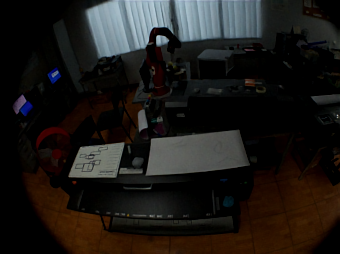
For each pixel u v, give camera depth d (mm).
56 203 1816
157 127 1610
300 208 1481
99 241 1457
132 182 996
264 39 3191
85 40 3086
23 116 2417
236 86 1563
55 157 1960
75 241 1421
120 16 2783
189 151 1092
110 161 1094
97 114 3329
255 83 1598
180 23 2961
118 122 2227
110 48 3218
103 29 2911
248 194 997
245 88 1548
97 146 1219
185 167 1002
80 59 3379
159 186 1008
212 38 3171
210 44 3332
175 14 2843
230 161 992
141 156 1107
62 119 3375
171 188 1025
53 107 3421
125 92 3484
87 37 3047
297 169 1852
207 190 986
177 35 3140
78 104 3844
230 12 2798
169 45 2220
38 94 2594
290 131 1357
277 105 1320
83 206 952
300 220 1381
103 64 3005
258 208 1606
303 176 1665
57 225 1555
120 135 2742
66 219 1640
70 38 2995
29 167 2088
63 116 3388
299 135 1911
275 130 1390
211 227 1468
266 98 1416
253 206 1635
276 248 1233
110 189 1051
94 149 1198
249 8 2700
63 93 3278
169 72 2170
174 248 1406
